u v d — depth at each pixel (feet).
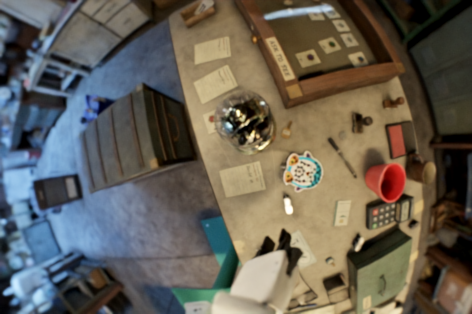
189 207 4.320
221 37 1.441
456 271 1.680
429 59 2.104
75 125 4.948
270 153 1.490
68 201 4.343
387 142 1.303
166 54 4.019
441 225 2.952
